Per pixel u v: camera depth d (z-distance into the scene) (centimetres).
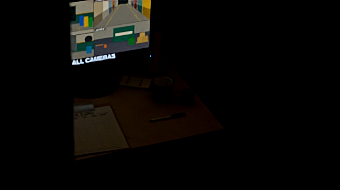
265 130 399.3
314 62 363.8
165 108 312.9
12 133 37.3
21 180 38.9
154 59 330.5
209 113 311.1
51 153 38.8
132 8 309.8
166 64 342.5
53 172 39.5
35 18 34.8
